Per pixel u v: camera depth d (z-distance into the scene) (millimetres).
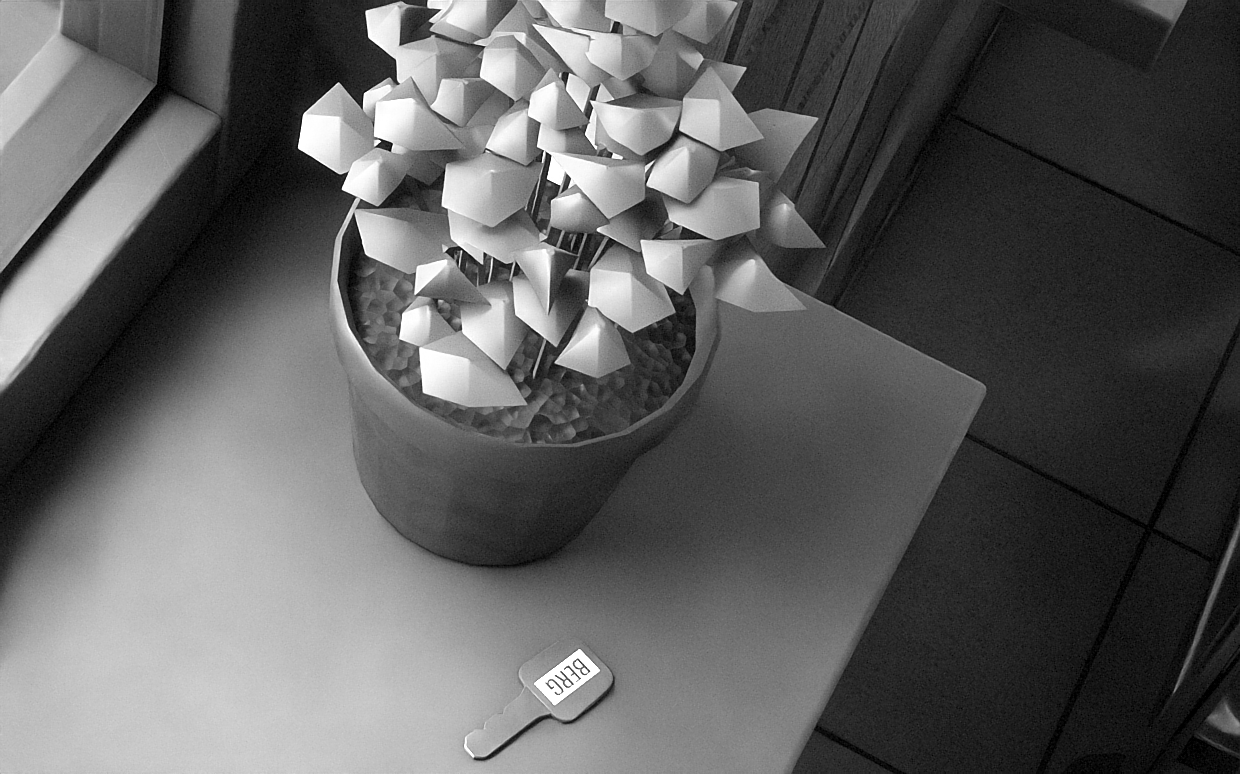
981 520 2181
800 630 870
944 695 2084
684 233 761
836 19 1261
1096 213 2381
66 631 845
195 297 924
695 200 742
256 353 913
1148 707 2094
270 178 957
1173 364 2292
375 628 856
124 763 820
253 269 933
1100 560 2169
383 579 866
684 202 743
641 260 750
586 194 736
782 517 894
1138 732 2080
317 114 760
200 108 905
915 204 2368
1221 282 2349
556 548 873
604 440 792
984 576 2150
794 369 930
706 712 849
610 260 749
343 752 829
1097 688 2100
